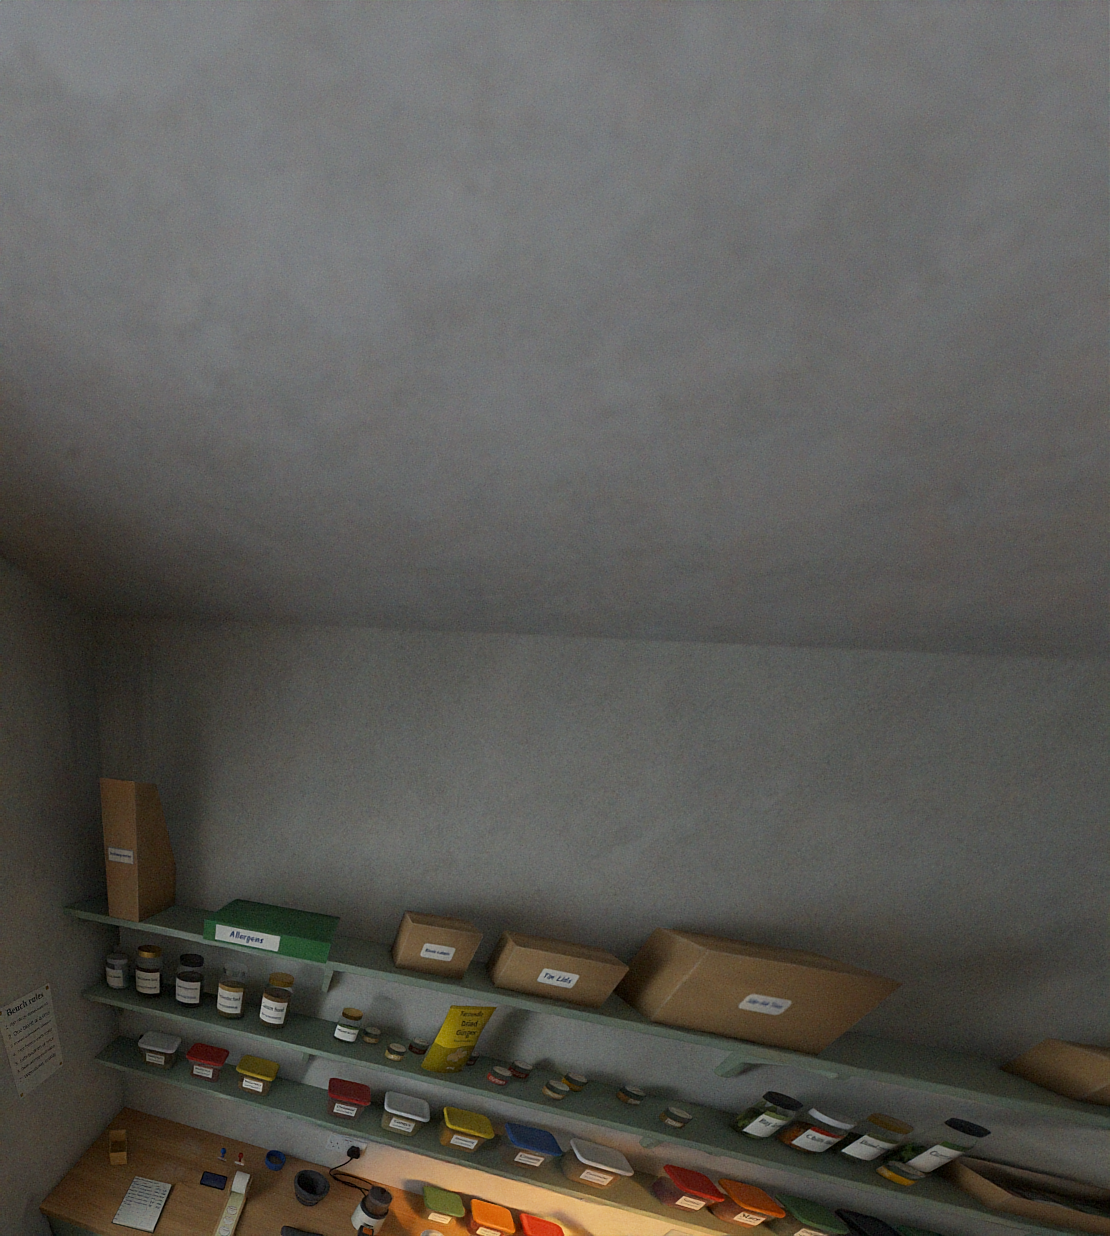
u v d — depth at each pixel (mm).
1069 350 272
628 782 849
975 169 207
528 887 997
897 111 194
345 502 494
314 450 425
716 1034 852
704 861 880
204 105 217
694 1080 1123
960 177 210
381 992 1250
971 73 183
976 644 626
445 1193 1549
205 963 1376
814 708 730
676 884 914
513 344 308
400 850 1034
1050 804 711
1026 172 206
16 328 342
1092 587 480
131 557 681
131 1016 1601
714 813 837
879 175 213
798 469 379
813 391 315
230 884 1207
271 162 234
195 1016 1277
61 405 409
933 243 233
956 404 311
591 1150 1224
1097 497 370
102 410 409
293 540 581
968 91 187
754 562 509
